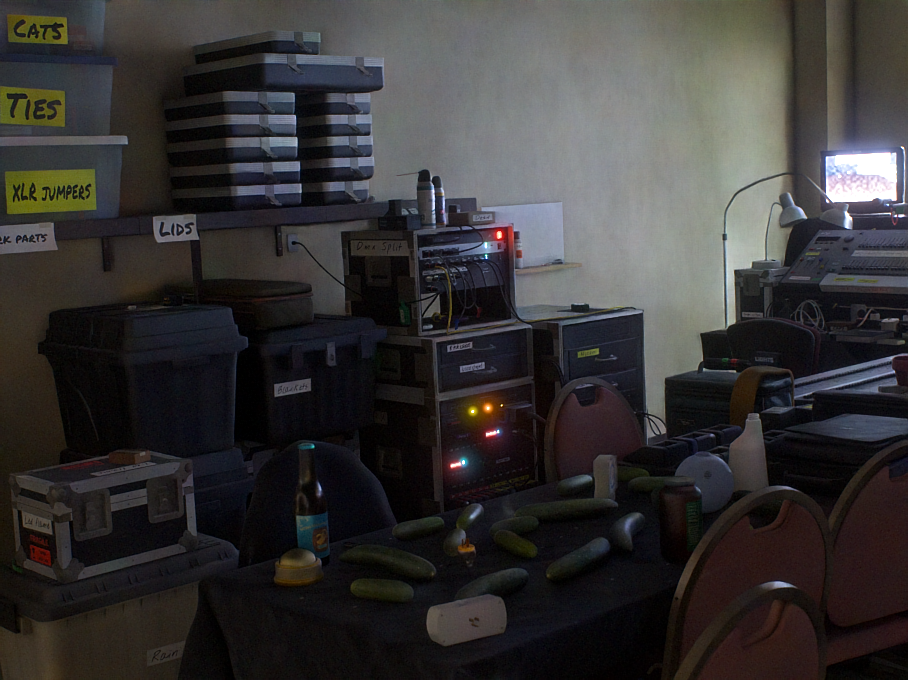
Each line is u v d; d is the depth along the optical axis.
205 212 4.883
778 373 4.158
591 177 6.722
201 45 4.992
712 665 1.832
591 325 5.412
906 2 7.656
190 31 5.099
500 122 6.261
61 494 3.597
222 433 4.487
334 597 2.546
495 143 6.246
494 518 3.083
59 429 4.820
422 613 2.427
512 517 3.085
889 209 6.585
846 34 7.866
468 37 6.090
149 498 3.790
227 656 2.725
